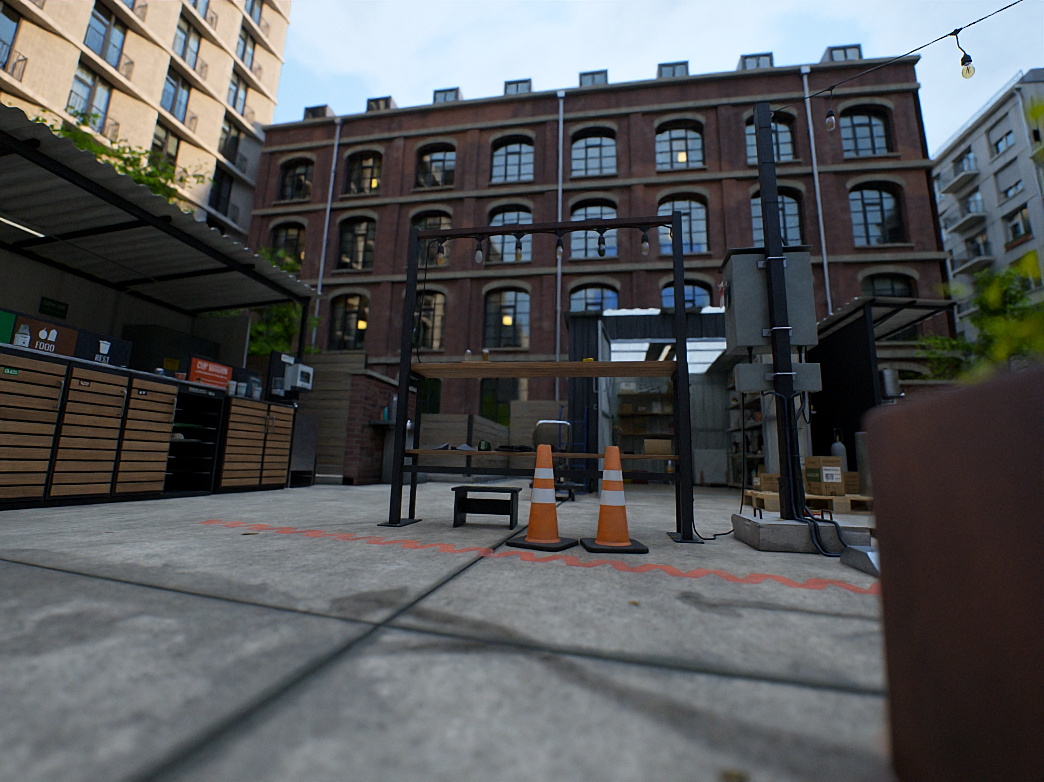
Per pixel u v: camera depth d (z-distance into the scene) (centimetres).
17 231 427.9
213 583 130.0
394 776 53.2
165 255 497.8
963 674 35.8
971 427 34.2
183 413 402.8
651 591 136.6
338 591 127.3
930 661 41.2
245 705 67.1
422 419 787.6
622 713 68.6
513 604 120.8
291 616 105.9
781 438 232.6
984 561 32.9
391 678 77.6
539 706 70.1
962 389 35.3
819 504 420.6
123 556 157.6
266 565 154.0
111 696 67.4
